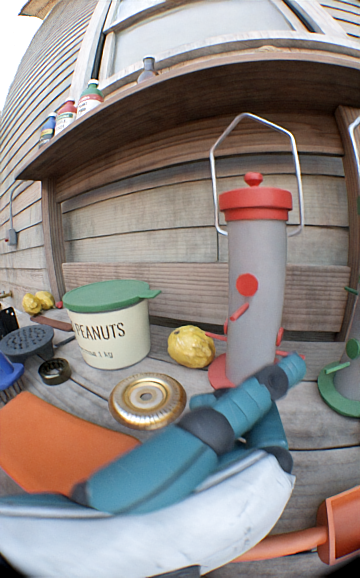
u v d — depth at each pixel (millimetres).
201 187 439
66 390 226
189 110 294
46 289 850
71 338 372
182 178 445
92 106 342
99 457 98
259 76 172
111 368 278
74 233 660
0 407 157
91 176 485
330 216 318
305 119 238
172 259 509
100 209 588
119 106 259
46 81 615
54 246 595
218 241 452
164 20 371
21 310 1138
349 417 121
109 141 396
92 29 374
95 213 600
